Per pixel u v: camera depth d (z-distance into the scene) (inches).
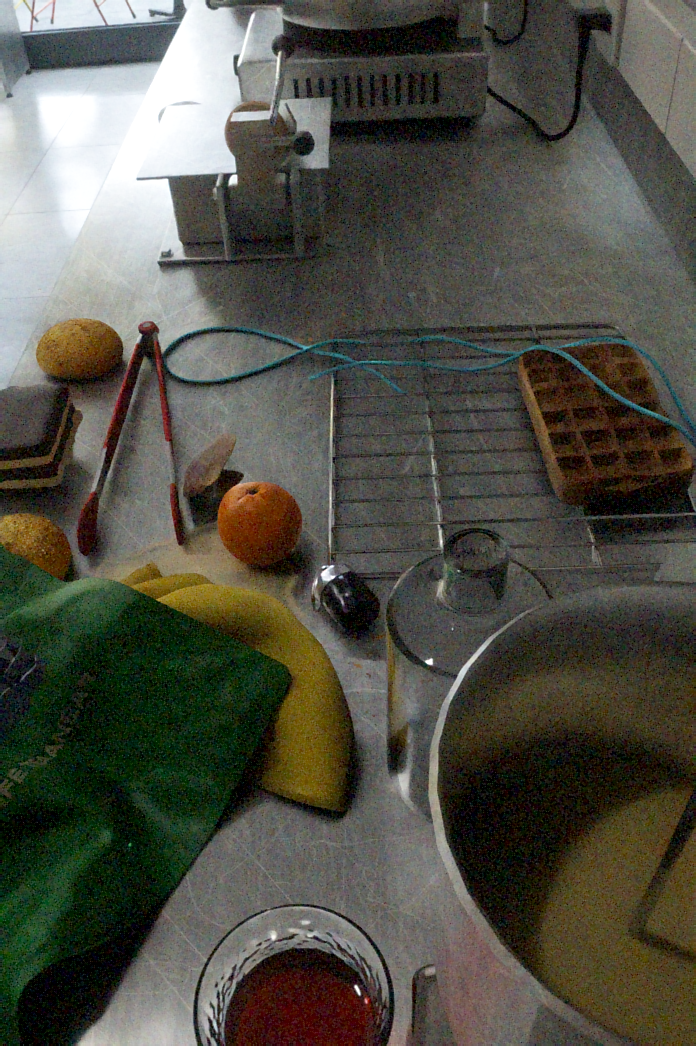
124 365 31.44
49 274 110.31
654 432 25.47
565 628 10.24
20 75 164.83
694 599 10.04
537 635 10.05
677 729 11.65
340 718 19.43
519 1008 7.75
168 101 50.93
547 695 11.08
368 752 19.91
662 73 33.22
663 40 32.88
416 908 17.35
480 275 34.73
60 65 172.36
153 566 23.71
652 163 37.41
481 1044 9.42
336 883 17.79
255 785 19.38
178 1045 15.74
